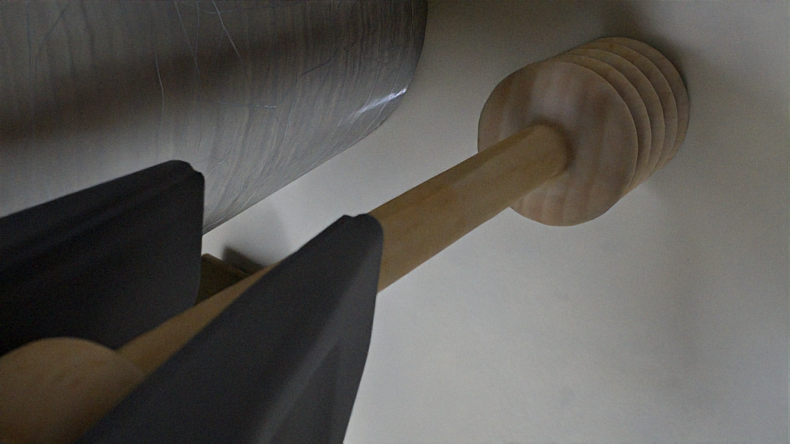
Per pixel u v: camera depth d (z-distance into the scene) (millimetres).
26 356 64
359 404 191
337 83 140
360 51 143
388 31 150
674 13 146
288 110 130
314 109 137
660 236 155
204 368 60
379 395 188
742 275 151
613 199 130
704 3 143
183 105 109
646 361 161
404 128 171
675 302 157
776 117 143
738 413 156
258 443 56
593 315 164
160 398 57
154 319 86
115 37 98
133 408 56
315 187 183
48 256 71
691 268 154
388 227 95
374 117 161
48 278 72
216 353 61
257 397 58
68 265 73
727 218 150
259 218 190
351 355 78
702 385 158
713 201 150
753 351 153
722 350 155
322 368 72
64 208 76
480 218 109
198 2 109
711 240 152
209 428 55
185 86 108
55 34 91
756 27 141
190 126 111
